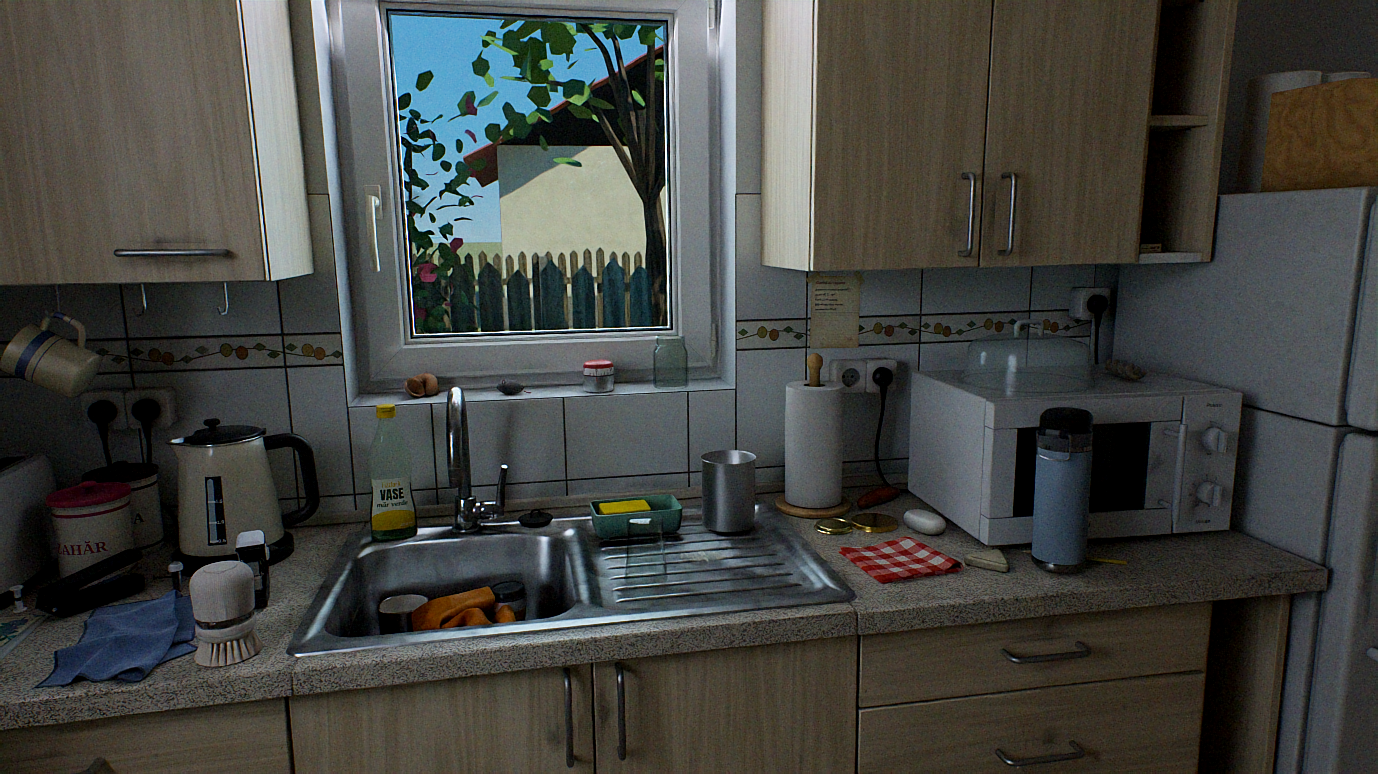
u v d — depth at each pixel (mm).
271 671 1124
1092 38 1486
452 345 1796
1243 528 1602
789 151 1552
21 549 1356
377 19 1666
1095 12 1479
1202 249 1620
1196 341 1688
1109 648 1418
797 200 1520
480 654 1171
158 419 1562
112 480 1482
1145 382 1612
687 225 1845
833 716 1341
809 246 1473
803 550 1507
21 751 1119
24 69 1198
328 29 1666
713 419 1807
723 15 1766
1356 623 1414
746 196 1739
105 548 1391
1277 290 1509
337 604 1326
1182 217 1664
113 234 1251
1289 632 1520
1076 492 1368
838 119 1425
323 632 1222
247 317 1600
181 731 1153
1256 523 1574
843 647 1324
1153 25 1503
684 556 1509
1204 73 1601
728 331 1846
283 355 1624
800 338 1812
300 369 1633
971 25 1441
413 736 1216
